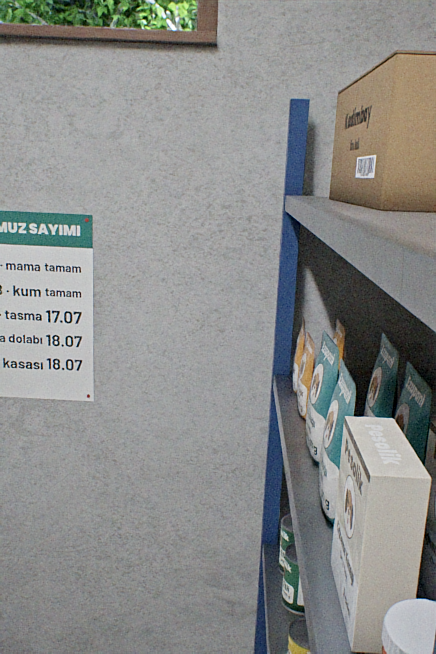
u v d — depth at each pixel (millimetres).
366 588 535
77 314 1379
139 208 1320
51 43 1251
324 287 1344
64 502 1491
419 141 713
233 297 1357
